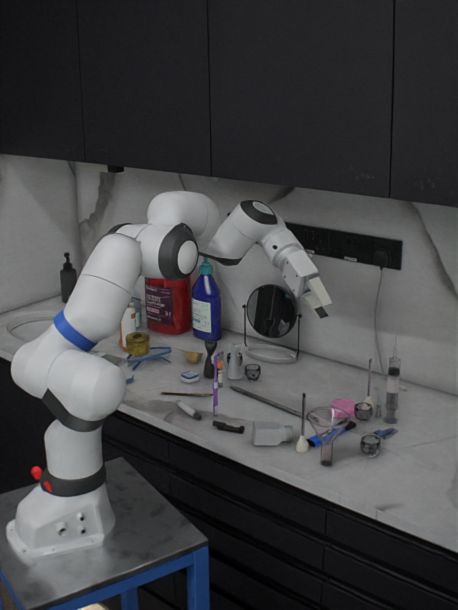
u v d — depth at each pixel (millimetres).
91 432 1363
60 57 2258
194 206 1569
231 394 2040
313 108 1678
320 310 1757
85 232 2935
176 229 1486
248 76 1783
